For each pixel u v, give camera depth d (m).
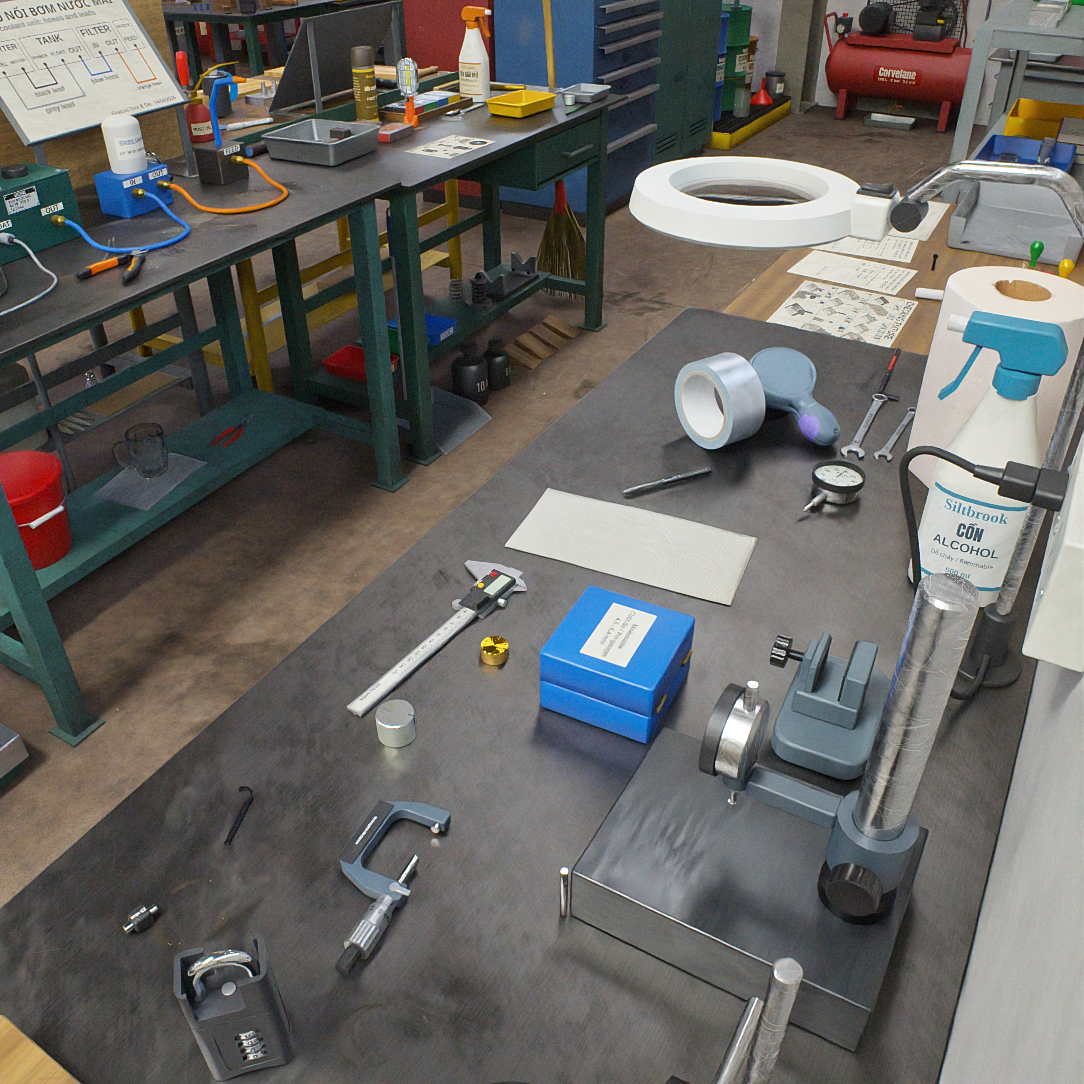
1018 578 0.796
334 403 3.098
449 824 0.722
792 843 0.648
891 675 0.849
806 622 0.909
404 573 0.977
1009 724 0.799
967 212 2.125
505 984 0.621
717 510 1.063
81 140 2.246
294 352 2.836
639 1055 0.582
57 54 2.016
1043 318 0.935
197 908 0.667
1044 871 0.463
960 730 0.795
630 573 0.970
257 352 2.928
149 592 2.318
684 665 0.818
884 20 5.909
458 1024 0.599
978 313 0.820
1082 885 0.365
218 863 0.697
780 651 0.777
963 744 0.782
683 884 0.623
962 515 0.877
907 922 0.652
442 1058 0.581
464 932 0.652
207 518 2.573
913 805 0.733
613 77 4.185
